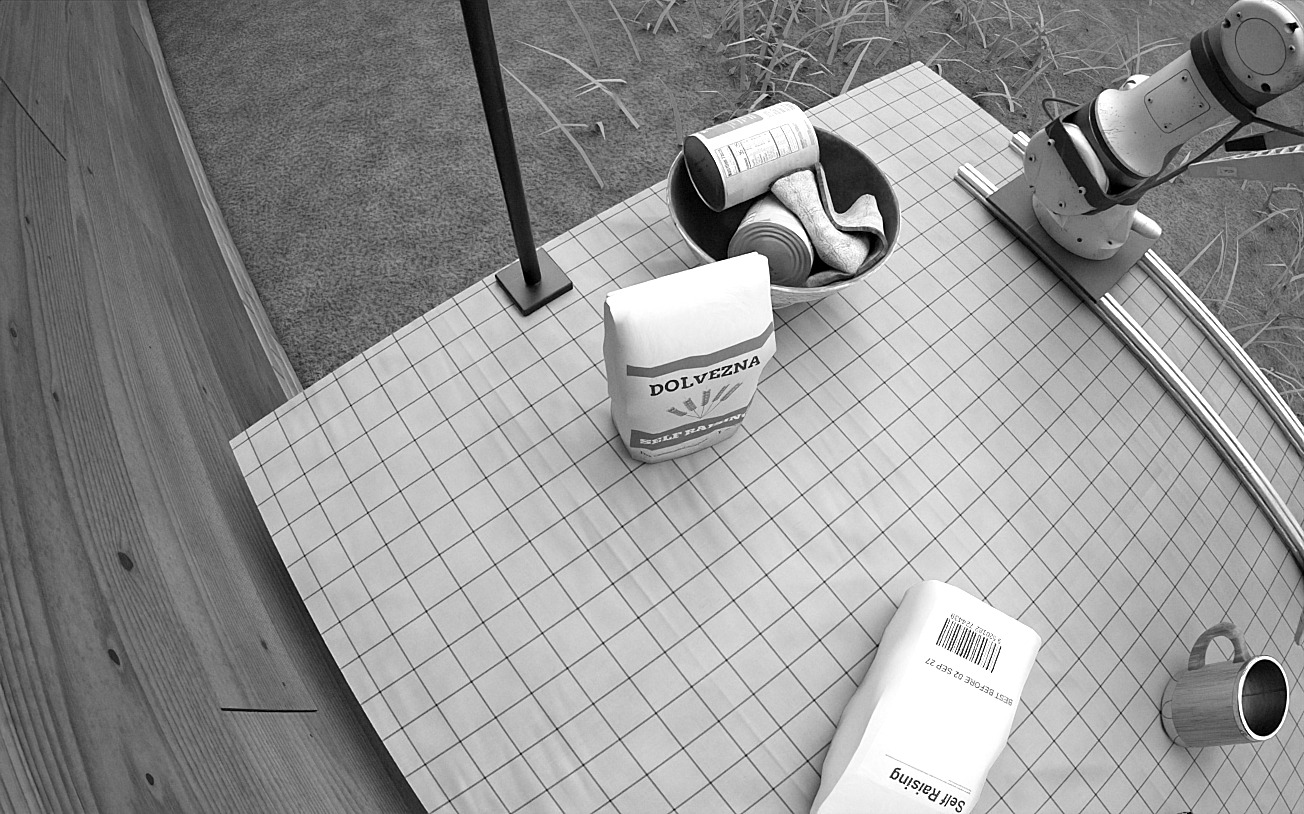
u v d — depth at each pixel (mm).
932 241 725
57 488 347
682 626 554
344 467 605
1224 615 549
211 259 1299
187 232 1178
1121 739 506
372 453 611
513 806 492
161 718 322
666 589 567
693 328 452
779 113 565
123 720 287
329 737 526
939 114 819
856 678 537
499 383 642
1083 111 505
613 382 525
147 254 828
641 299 439
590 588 566
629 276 694
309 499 592
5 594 247
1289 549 576
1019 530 589
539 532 585
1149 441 628
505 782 499
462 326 668
